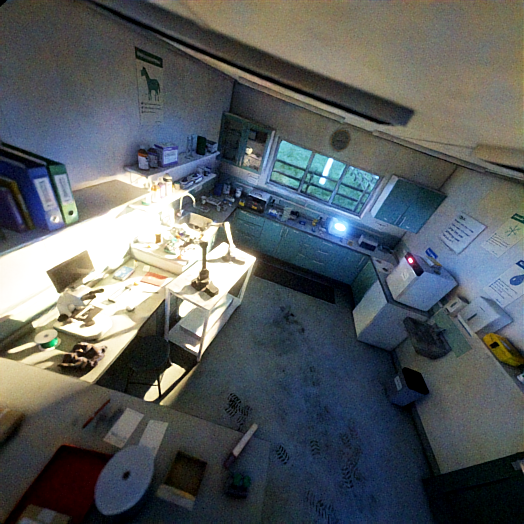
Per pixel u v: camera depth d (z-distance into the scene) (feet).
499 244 8.098
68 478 3.379
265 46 2.013
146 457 3.042
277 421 7.375
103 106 5.050
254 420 7.202
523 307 6.803
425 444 8.184
